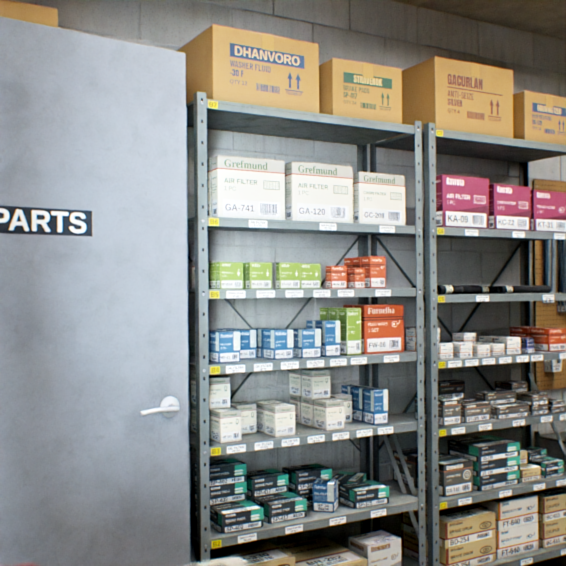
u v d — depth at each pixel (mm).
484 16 3826
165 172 2292
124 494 2205
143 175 2250
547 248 4048
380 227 3041
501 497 3360
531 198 3548
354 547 3154
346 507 3041
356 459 3486
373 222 3056
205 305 2655
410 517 3198
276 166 2854
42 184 2073
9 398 2016
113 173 2194
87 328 2144
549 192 3591
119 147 2206
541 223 3561
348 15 3491
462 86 3304
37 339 2061
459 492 3294
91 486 2146
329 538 3408
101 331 2168
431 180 3172
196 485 2919
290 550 3149
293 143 3333
